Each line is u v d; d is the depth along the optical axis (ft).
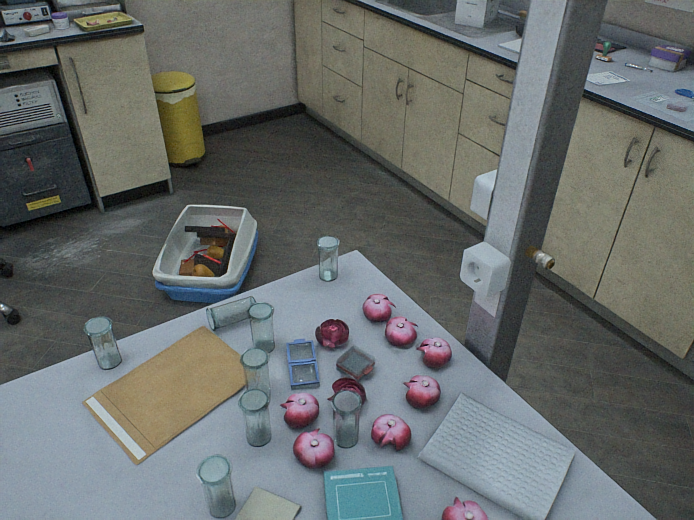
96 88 8.827
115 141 9.409
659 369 7.319
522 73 2.653
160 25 10.774
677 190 6.352
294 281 4.218
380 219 9.950
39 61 8.220
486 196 3.144
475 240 9.493
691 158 6.108
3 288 8.398
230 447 3.109
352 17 10.367
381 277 4.266
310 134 12.548
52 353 7.407
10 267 8.550
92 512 2.812
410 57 9.390
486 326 3.514
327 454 2.978
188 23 11.032
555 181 2.947
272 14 11.855
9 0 8.474
